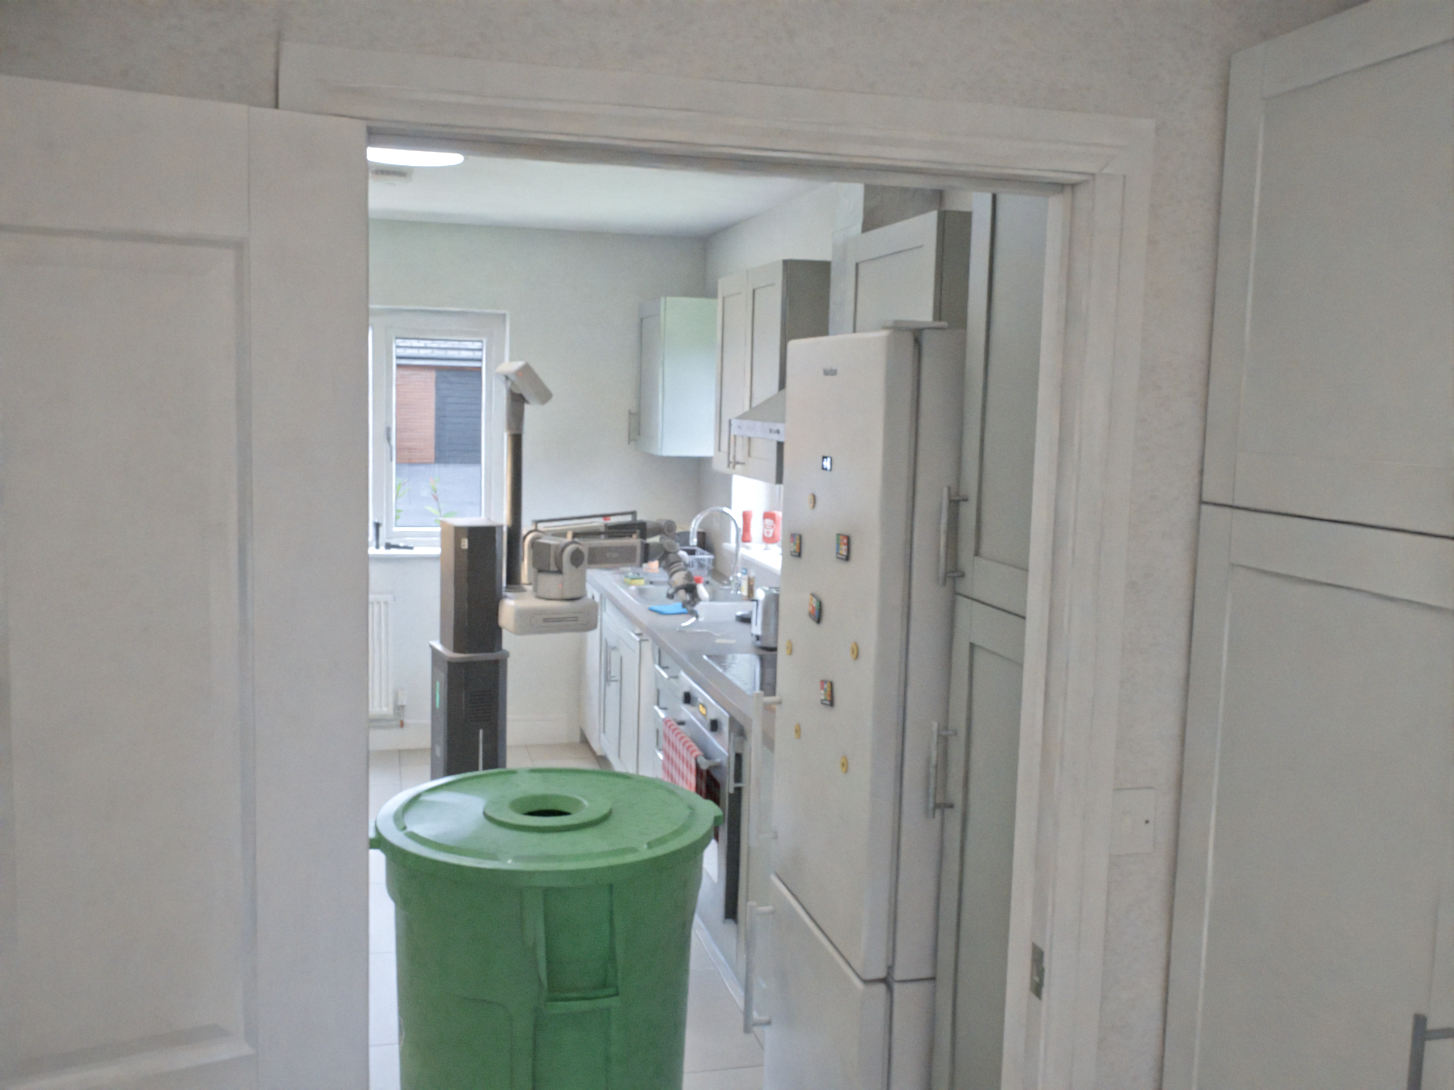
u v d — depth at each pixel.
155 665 1.321
